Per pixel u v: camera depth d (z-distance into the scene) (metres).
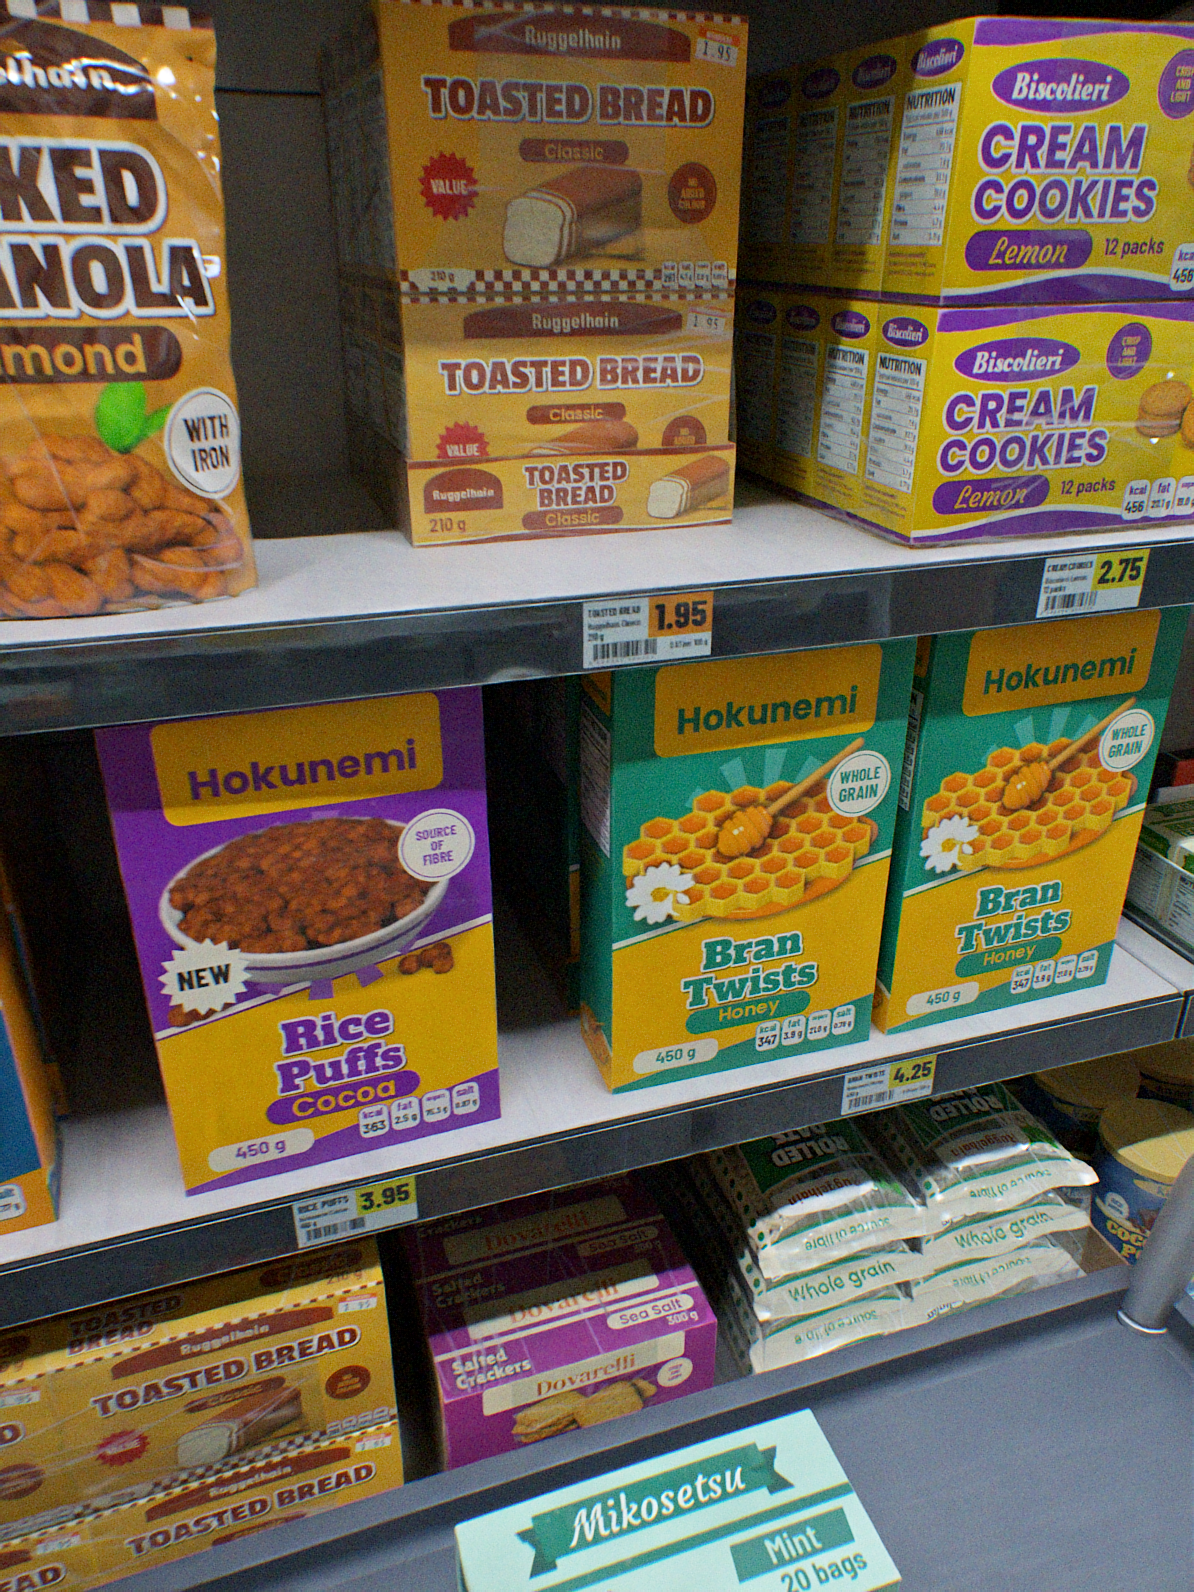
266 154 0.781
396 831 0.631
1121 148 0.602
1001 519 0.672
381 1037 0.682
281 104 0.772
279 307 0.819
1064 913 0.829
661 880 0.701
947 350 0.618
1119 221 0.618
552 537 0.689
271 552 0.655
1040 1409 0.519
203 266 0.520
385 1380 0.771
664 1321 0.853
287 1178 0.695
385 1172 0.701
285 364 0.835
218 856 0.601
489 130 0.595
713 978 0.745
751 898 0.728
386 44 0.566
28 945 0.702
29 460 0.510
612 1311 0.861
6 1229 0.656
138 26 0.487
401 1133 0.717
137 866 0.589
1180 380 0.671
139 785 0.572
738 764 0.684
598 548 0.668
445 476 0.654
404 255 0.605
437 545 0.668
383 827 0.627
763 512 0.755
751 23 0.843
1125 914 0.962
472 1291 0.876
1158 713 0.780
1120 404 0.664
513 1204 0.954
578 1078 0.776
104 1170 0.701
